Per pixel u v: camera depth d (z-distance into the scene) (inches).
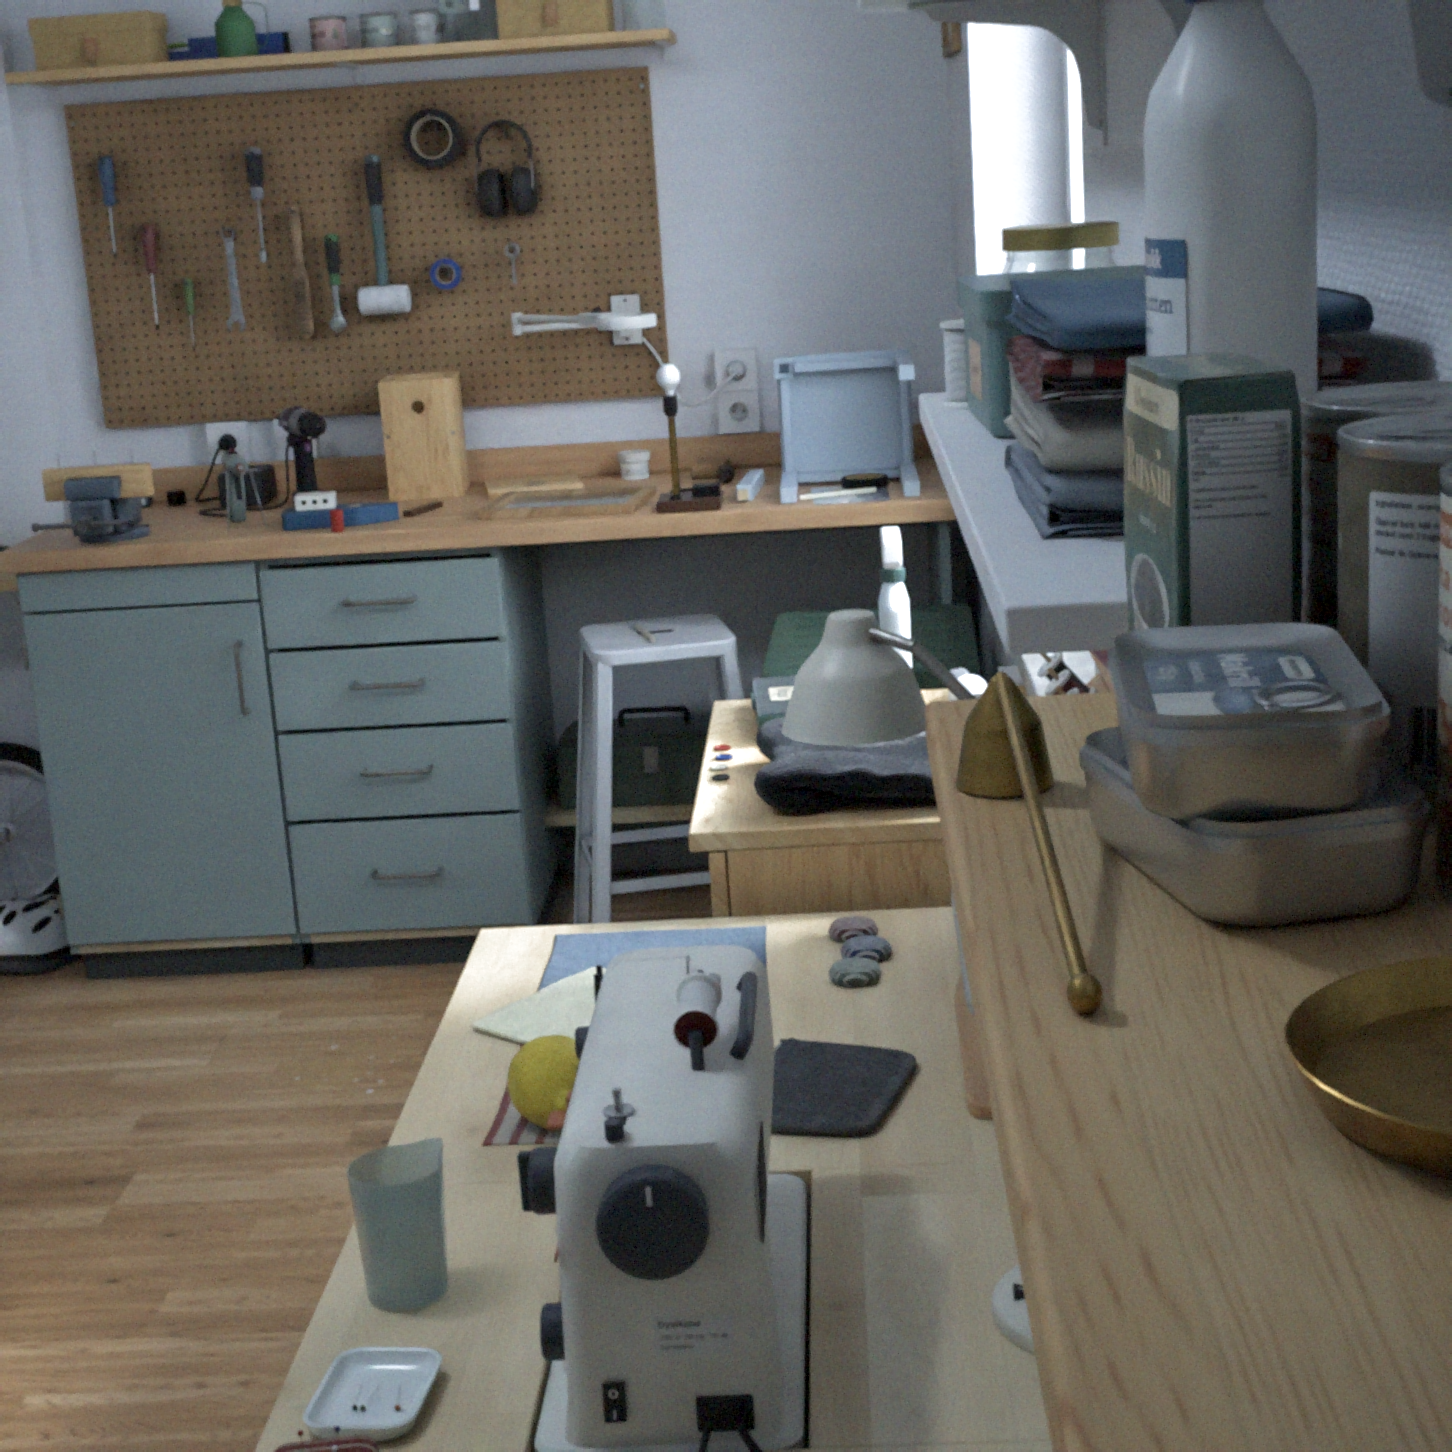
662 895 191.06
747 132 183.05
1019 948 22.59
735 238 185.11
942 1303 62.04
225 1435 112.76
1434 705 24.93
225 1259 131.27
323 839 173.49
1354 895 22.56
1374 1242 16.25
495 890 173.96
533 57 182.27
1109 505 40.45
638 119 182.13
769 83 182.06
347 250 185.52
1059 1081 19.36
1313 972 21.45
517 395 187.86
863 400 175.21
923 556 190.86
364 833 173.25
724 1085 56.90
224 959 178.70
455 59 182.54
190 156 184.18
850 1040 80.71
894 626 113.40
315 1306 125.10
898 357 170.16
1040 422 41.40
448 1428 57.45
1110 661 25.20
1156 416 27.85
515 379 187.55
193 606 169.55
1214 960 21.93
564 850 197.85
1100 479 40.48
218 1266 130.47
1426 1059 18.93
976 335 56.52
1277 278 34.58
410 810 172.67
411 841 173.26
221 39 174.73
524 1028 82.91
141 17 174.53
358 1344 61.88
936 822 94.95
